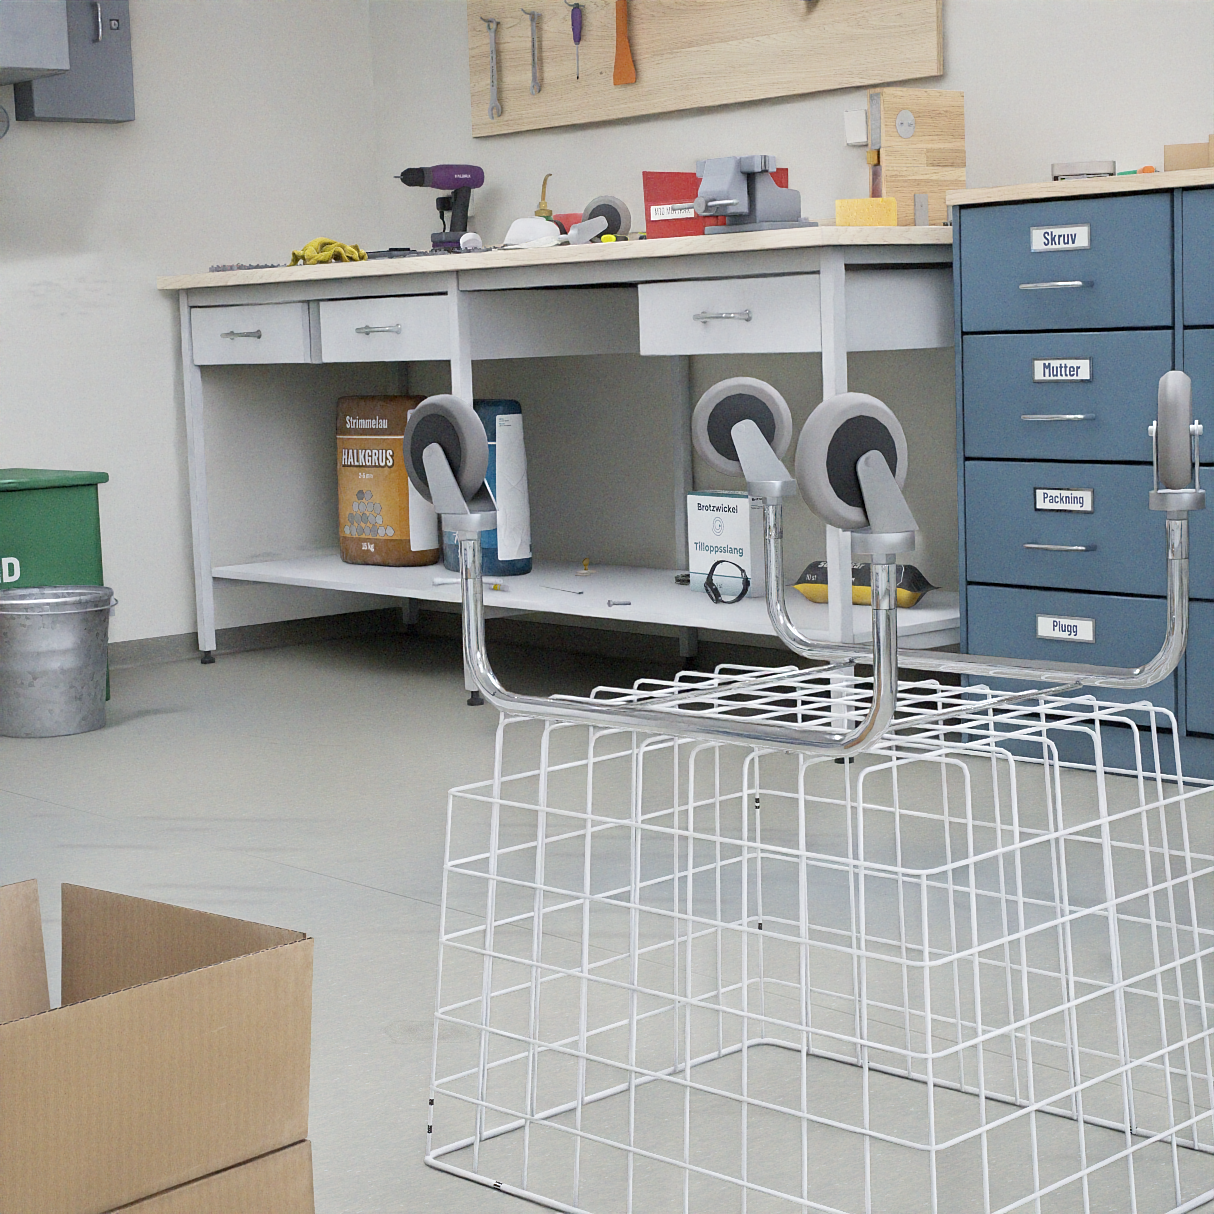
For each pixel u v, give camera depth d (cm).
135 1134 145.8
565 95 535.7
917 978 273.8
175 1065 147.3
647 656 538.2
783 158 490.8
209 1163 150.8
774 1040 250.2
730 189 400.7
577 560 553.9
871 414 174.3
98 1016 142.2
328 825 371.2
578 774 406.0
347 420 556.1
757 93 490.3
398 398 544.7
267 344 528.8
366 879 333.5
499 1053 251.1
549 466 558.1
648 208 431.4
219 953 162.6
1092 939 288.0
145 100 554.2
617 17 515.5
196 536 558.6
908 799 375.2
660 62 511.2
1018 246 391.0
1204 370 366.3
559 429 554.0
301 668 547.9
